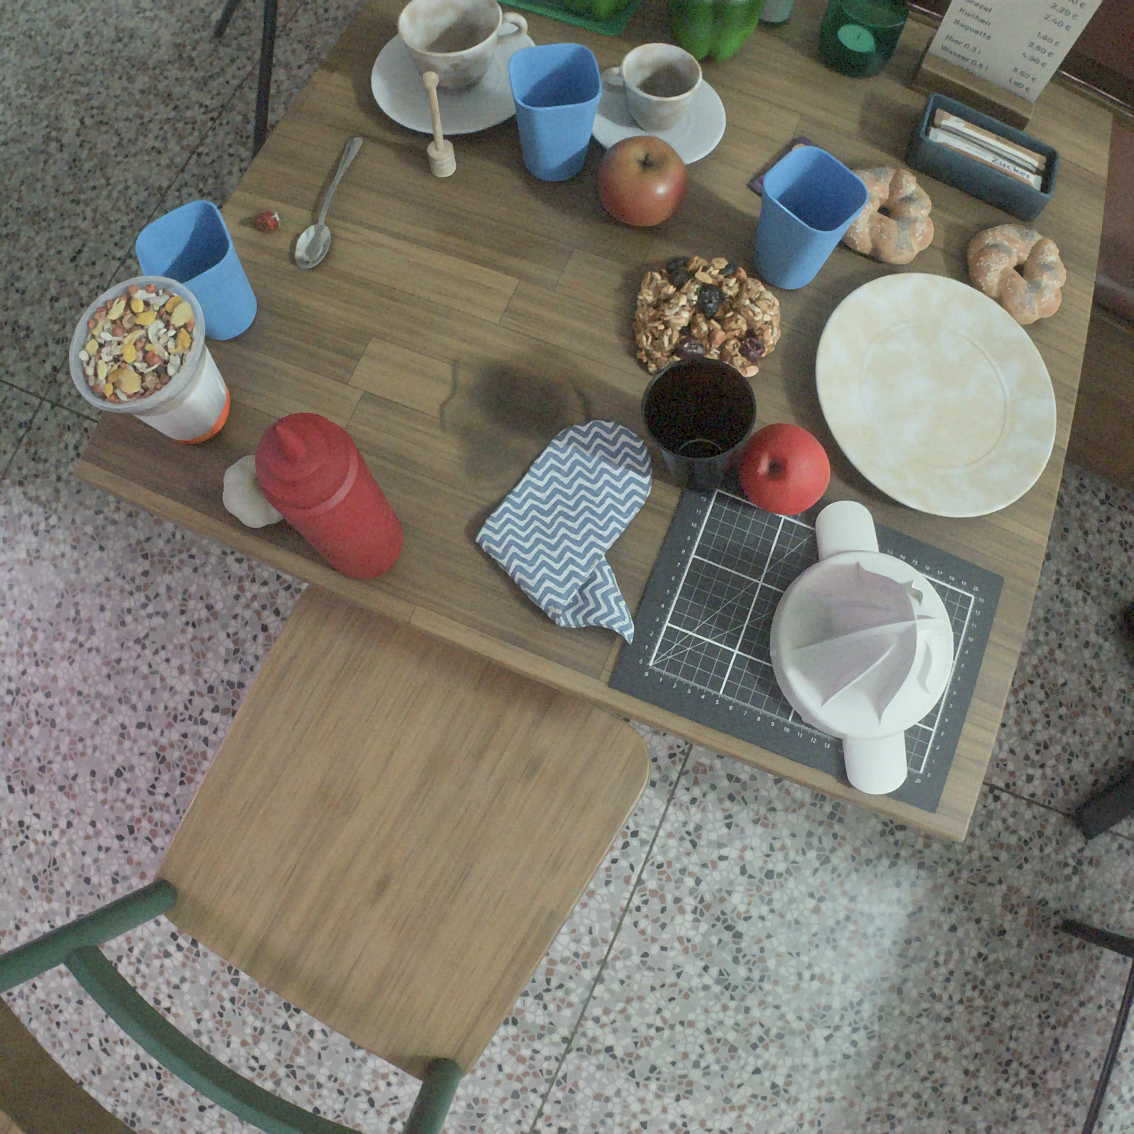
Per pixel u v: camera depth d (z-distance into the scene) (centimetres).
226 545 61.7
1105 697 133.8
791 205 63.2
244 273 60.3
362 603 60.3
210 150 155.8
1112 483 142.4
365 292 65.4
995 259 64.1
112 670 133.1
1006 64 65.2
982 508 60.2
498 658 59.4
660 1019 122.5
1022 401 62.9
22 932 123.0
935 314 64.6
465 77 65.7
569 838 84.3
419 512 61.6
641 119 66.1
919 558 61.0
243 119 157.5
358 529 50.6
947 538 61.6
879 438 62.3
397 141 68.8
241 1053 120.0
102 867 126.0
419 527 61.3
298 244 65.8
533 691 87.5
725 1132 118.3
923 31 73.1
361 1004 80.2
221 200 152.9
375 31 71.8
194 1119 117.2
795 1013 122.7
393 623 88.9
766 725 58.3
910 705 56.5
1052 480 62.8
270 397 63.4
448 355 64.3
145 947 123.3
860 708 56.1
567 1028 122.1
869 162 69.0
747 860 128.0
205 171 154.6
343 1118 118.1
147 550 137.6
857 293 63.9
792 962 124.5
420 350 64.4
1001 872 127.4
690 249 66.6
